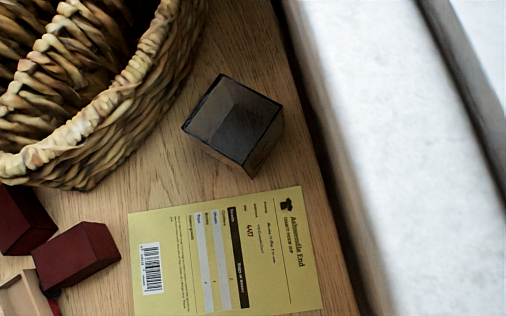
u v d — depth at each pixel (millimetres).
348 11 108
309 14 111
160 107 417
